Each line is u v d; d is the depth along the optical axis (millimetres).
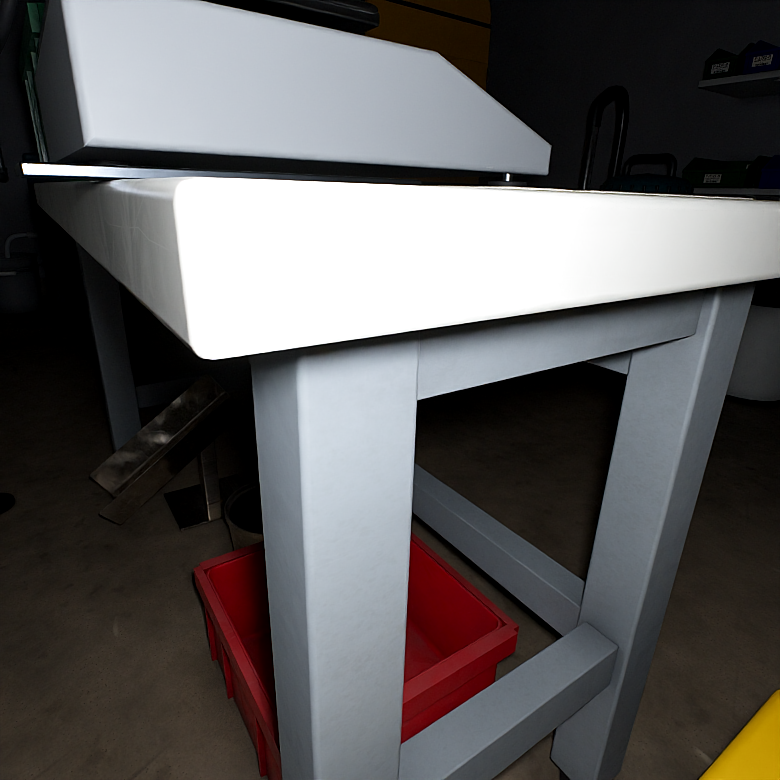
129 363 828
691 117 2020
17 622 624
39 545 759
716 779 256
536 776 475
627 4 2140
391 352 166
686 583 722
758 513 890
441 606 572
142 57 251
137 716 518
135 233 119
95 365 1526
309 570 176
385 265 108
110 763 474
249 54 277
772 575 742
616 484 359
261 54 280
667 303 268
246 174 174
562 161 2531
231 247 89
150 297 118
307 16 313
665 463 326
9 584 683
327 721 206
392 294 111
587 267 146
